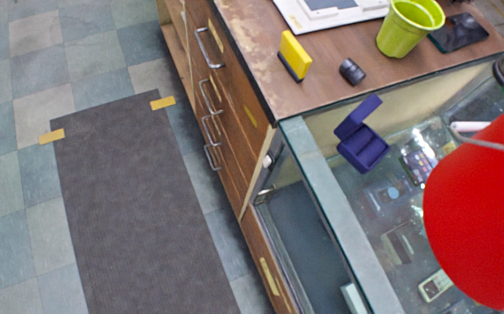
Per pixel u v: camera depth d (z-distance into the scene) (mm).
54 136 1323
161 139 1381
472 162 299
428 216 360
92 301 1082
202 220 1256
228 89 640
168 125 1414
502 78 499
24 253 1117
